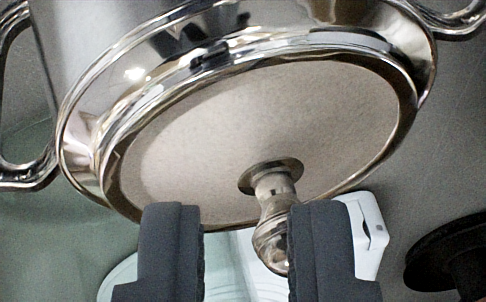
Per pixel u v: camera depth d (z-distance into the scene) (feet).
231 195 0.911
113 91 0.833
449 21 0.914
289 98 0.842
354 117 0.886
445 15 0.916
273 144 0.864
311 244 0.711
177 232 0.720
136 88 0.827
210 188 0.899
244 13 0.802
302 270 0.691
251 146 0.861
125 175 0.884
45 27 0.895
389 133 0.935
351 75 0.851
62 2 0.871
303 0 0.809
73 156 0.895
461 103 1.507
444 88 1.465
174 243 0.711
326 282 0.676
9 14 1.005
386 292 1.966
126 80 0.825
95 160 0.889
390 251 1.831
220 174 0.881
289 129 0.859
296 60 0.814
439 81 1.448
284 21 0.812
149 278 0.683
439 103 1.493
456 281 1.838
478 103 1.519
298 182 0.921
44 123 1.304
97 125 0.858
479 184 1.717
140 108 0.820
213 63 0.807
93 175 0.914
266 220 0.855
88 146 0.879
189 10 0.797
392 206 1.702
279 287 1.725
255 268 1.562
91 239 1.551
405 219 1.750
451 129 1.558
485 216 1.794
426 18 0.919
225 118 0.841
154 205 0.748
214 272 1.548
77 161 0.900
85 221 1.508
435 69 0.929
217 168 0.875
